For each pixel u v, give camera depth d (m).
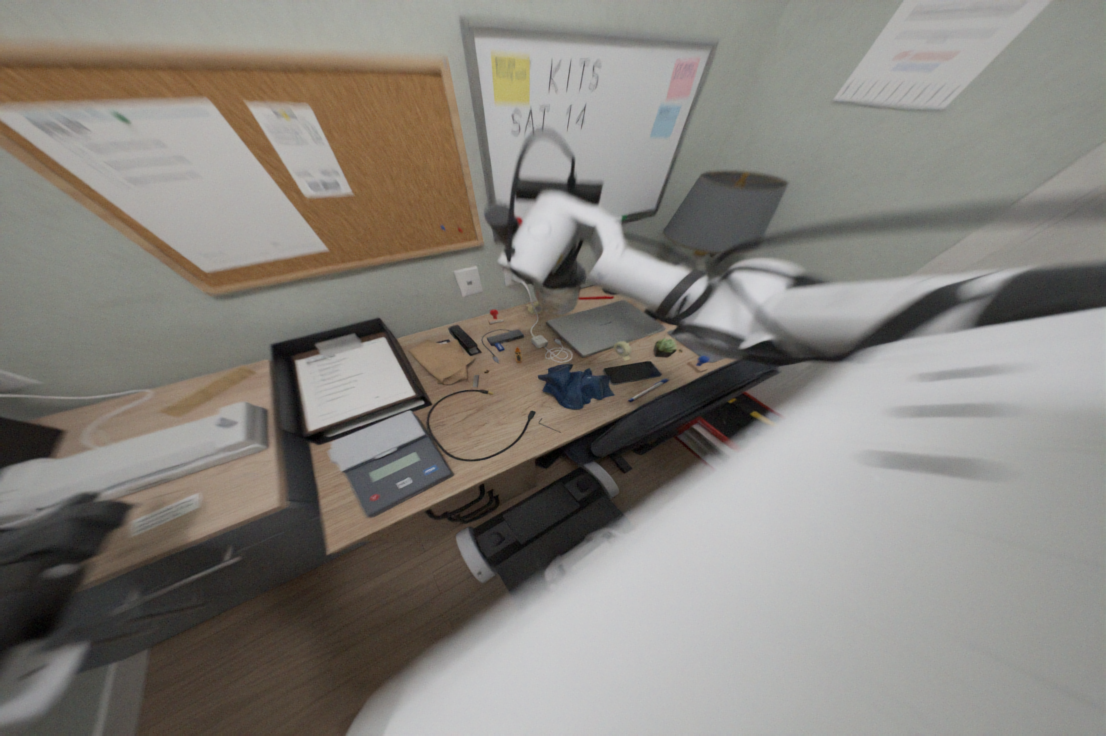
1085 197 0.518
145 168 0.436
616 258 0.338
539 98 0.593
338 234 0.623
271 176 0.505
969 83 0.551
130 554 0.461
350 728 0.783
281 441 0.624
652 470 1.306
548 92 0.592
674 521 0.055
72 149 0.395
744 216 0.747
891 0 0.572
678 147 0.836
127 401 0.669
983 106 0.551
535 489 1.238
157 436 0.542
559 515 1.010
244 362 0.771
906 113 0.623
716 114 0.825
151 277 0.548
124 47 0.354
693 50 0.653
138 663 0.844
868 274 0.799
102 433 0.605
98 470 0.493
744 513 0.051
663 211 1.044
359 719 0.794
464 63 0.510
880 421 0.061
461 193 0.671
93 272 0.507
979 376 0.064
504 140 0.624
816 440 0.063
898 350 0.089
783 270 0.301
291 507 0.543
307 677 0.847
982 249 0.623
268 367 0.752
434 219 0.689
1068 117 0.497
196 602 0.646
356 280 0.732
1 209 0.414
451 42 0.483
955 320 0.168
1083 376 0.054
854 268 0.816
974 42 0.527
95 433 0.610
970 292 0.167
